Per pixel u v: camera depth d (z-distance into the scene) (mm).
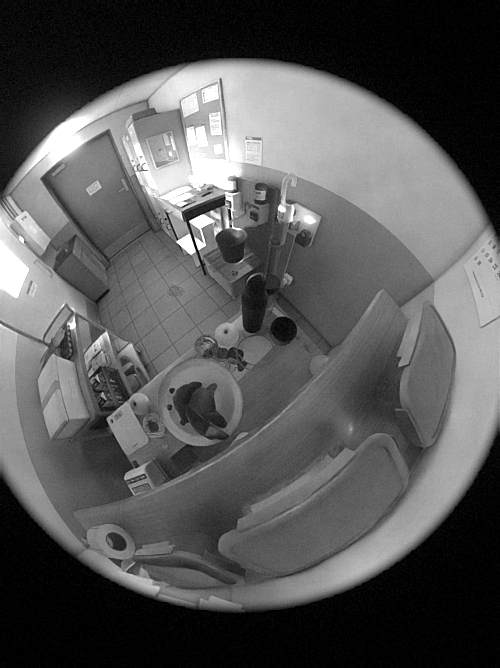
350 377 163
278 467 135
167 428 445
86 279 1363
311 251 907
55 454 284
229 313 1556
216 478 133
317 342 1420
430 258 275
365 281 696
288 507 67
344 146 233
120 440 435
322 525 53
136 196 1460
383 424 136
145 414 492
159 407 473
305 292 1255
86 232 1344
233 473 135
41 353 546
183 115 379
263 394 507
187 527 100
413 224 265
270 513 68
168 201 1035
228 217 1270
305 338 563
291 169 530
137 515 100
